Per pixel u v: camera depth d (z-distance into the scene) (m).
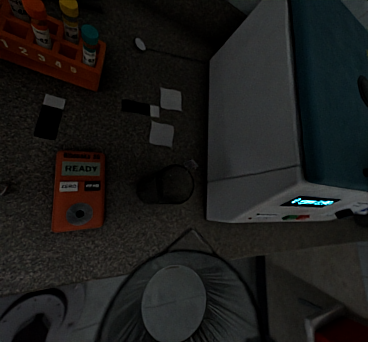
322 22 0.305
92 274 0.308
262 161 0.307
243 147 0.350
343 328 0.970
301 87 0.266
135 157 0.376
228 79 0.422
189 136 0.450
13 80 0.301
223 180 0.388
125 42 0.407
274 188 0.281
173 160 0.417
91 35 0.256
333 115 0.270
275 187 0.279
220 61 0.462
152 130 0.400
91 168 0.308
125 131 0.374
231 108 0.398
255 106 0.338
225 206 0.370
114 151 0.357
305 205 0.343
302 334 1.278
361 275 1.063
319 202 0.342
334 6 0.342
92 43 0.264
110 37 0.392
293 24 0.295
